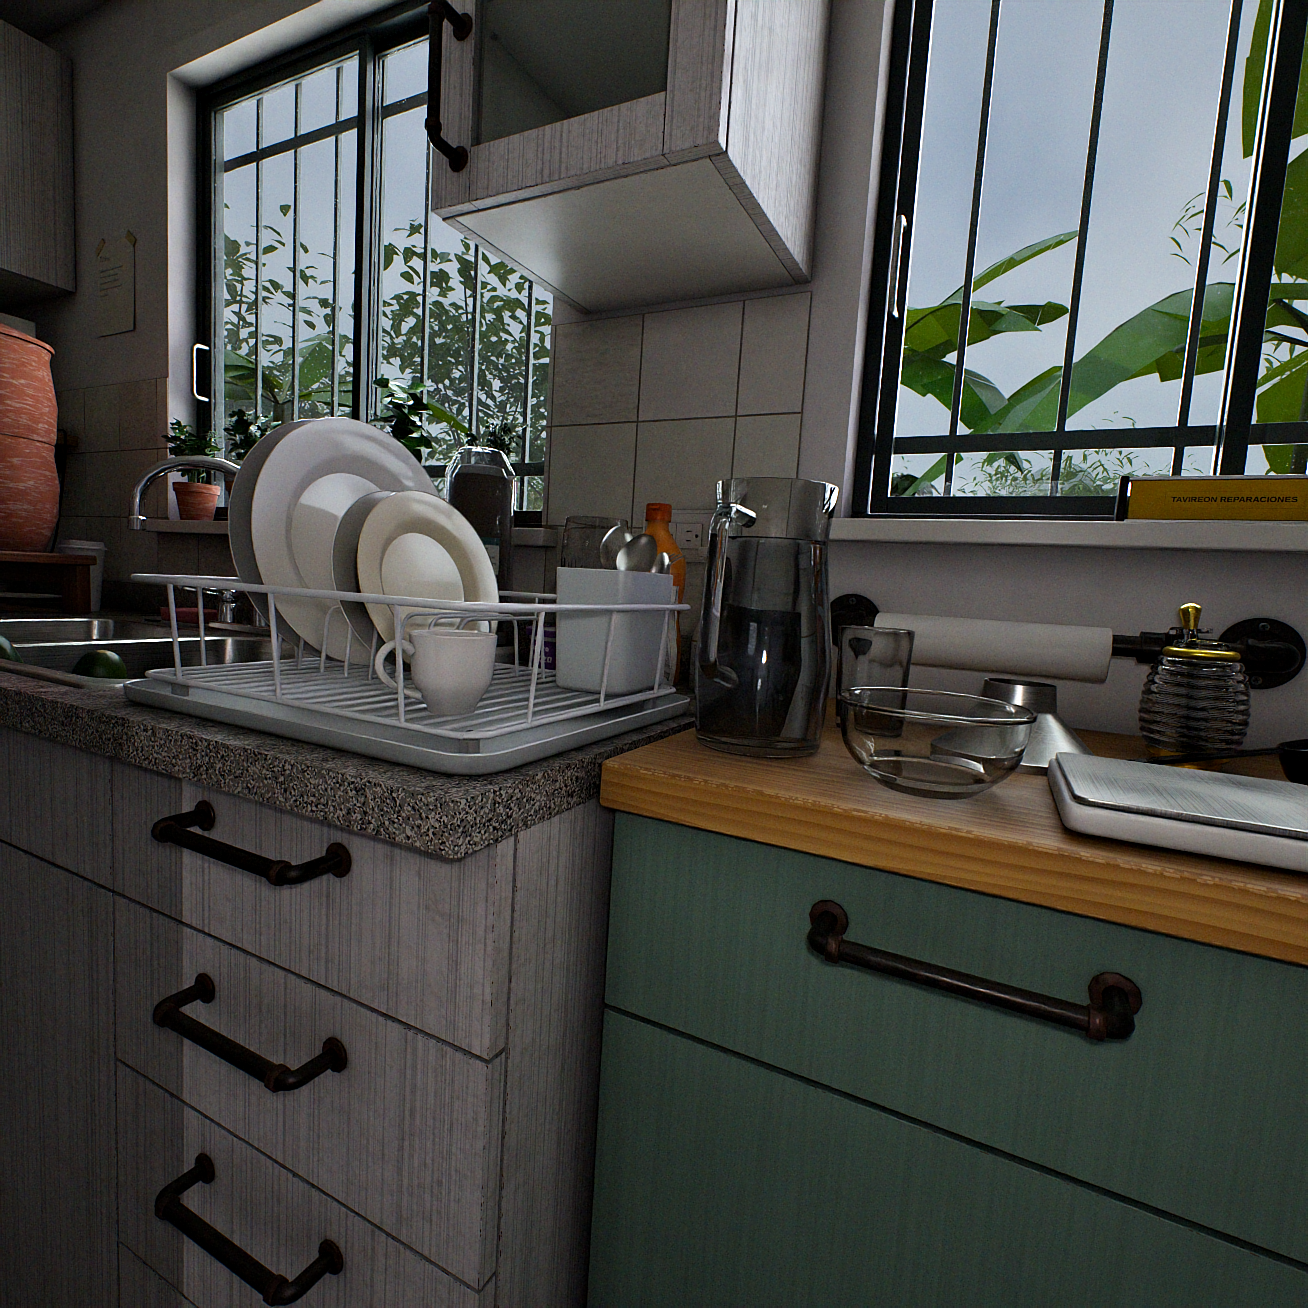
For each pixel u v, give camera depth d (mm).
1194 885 363
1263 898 350
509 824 454
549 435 1094
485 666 523
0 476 1273
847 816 442
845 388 891
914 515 918
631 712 702
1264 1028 371
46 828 717
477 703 537
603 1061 564
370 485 791
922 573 863
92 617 1367
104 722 579
